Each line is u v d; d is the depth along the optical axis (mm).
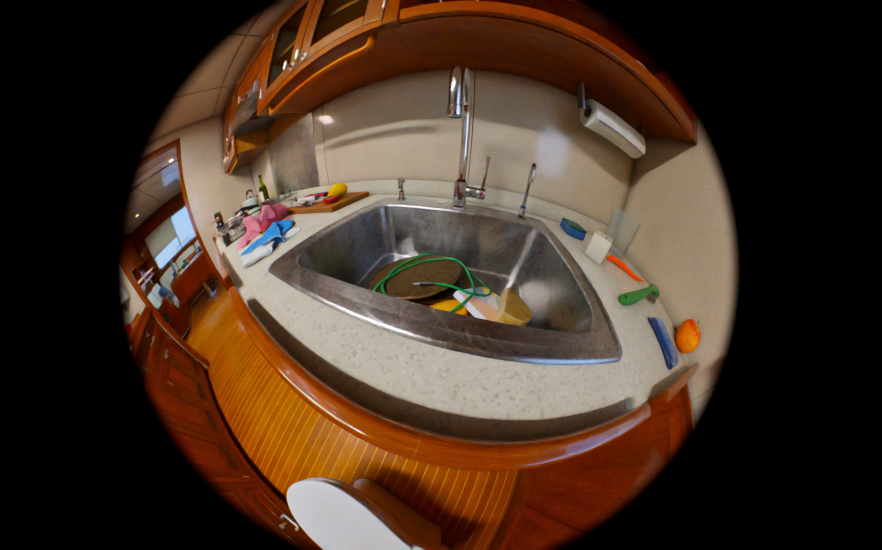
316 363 94
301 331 115
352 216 359
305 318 127
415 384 93
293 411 470
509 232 382
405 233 479
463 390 89
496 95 267
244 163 534
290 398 531
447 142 421
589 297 152
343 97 342
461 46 112
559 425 52
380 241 486
